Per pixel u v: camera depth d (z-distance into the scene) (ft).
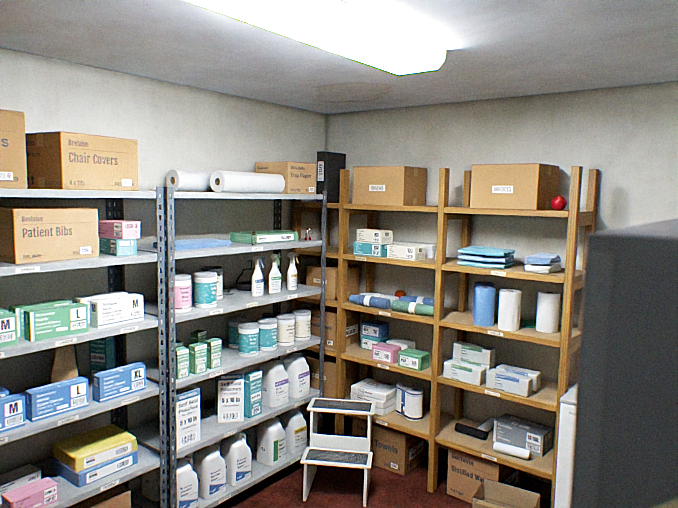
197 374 9.622
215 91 11.071
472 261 10.775
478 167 10.374
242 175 10.359
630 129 9.813
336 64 8.530
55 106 8.714
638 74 8.873
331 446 11.387
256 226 12.331
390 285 13.126
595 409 2.069
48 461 8.976
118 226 8.391
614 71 8.686
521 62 8.193
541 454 10.435
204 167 11.071
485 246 11.606
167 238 8.818
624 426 2.017
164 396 9.011
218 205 11.431
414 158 12.484
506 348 11.490
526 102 10.878
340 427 12.754
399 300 12.739
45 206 8.401
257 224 12.350
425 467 12.354
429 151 12.242
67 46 7.845
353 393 12.605
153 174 10.175
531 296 11.092
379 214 13.171
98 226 8.631
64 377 8.299
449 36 6.922
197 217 11.035
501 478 10.643
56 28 6.977
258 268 10.960
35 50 8.128
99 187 8.069
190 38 7.263
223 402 10.526
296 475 11.888
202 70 9.170
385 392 12.193
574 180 9.191
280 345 11.524
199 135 10.913
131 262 8.353
